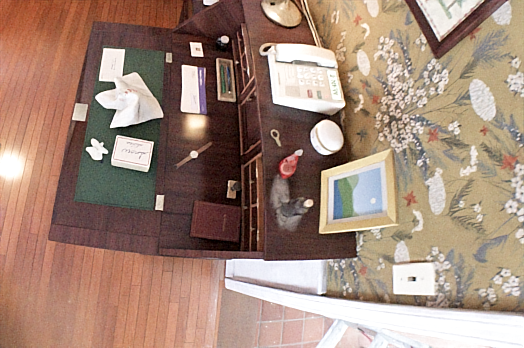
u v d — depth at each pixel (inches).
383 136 22.39
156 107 41.69
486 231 10.02
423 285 13.98
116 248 34.12
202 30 47.12
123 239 34.59
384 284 18.32
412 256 16.12
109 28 48.93
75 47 84.69
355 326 39.42
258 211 31.33
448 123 14.65
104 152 37.70
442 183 14.65
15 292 56.58
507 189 9.07
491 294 8.41
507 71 9.47
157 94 43.27
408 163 18.70
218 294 56.60
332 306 23.96
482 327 8.03
